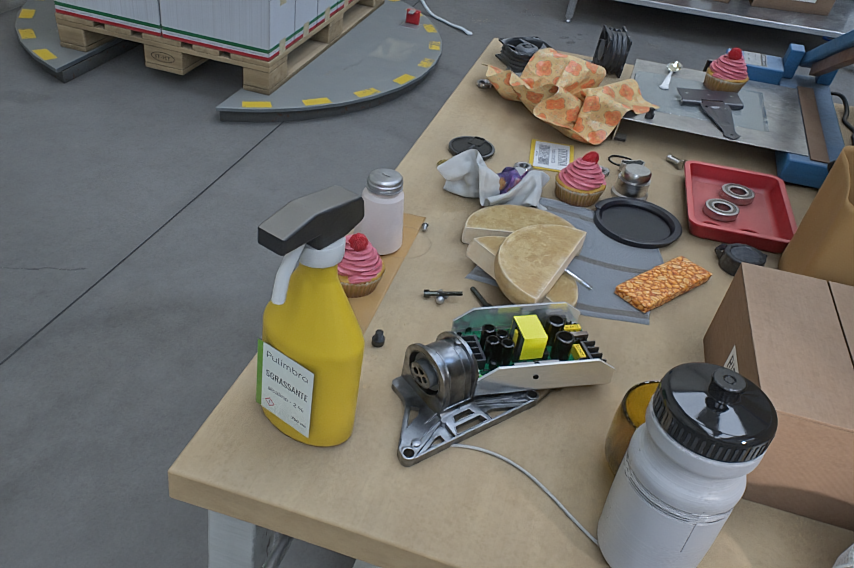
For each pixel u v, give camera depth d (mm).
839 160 879
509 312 795
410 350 724
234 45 2783
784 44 4112
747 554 649
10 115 2676
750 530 667
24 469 1567
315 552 1478
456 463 685
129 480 1564
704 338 851
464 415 729
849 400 645
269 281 2092
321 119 2896
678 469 530
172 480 657
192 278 2072
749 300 739
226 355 1856
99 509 1511
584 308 877
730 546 652
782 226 1045
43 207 2268
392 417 718
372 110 3004
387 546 622
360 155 2704
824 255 813
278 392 661
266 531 759
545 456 702
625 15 4269
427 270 903
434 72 3370
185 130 2719
